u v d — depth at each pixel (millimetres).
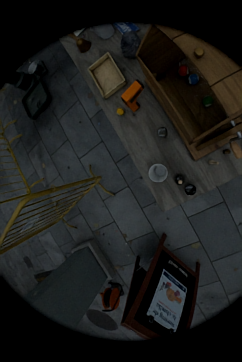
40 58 1678
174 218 1483
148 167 713
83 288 1417
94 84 725
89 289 1468
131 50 553
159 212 1524
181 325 883
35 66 1620
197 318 1607
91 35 675
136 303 884
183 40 262
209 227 1382
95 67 695
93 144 1634
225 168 602
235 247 1326
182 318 935
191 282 1238
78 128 1661
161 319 870
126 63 653
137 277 1333
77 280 1414
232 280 1383
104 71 690
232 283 1387
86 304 1334
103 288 2013
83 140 1668
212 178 627
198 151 609
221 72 254
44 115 1798
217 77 260
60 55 1571
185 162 653
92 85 730
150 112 663
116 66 638
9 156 2190
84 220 1875
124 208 1651
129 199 1611
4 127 1944
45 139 1857
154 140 681
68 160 1788
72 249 1892
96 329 2367
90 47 692
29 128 1928
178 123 432
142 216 1596
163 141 668
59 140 1781
